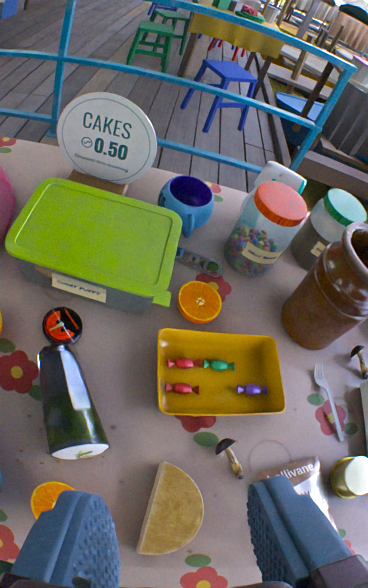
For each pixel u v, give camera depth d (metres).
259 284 0.659
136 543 0.323
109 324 0.512
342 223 0.625
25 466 0.338
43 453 0.360
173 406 0.462
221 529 0.367
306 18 5.143
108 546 0.073
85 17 3.595
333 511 0.418
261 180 0.655
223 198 0.779
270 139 2.682
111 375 0.464
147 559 0.311
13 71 2.286
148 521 0.326
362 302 0.479
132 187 0.707
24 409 0.386
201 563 0.325
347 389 0.573
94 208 0.524
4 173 0.581
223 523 0.374
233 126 2.620
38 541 0.051
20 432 0.364
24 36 2.798
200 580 0.306
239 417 0.486
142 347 0.508
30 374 0.419
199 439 0.447
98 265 0.465
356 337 0.656
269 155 2.512
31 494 0.317
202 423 0.464
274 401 0.504
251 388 0.503
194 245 0.665
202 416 0.471
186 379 0.494
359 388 0.582
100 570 0.059
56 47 2.753
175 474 0.378
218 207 0.754
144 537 0.311
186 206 0.628
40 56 1.490
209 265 0.647
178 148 2.009
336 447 0.495
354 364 0.613
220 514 0.382
